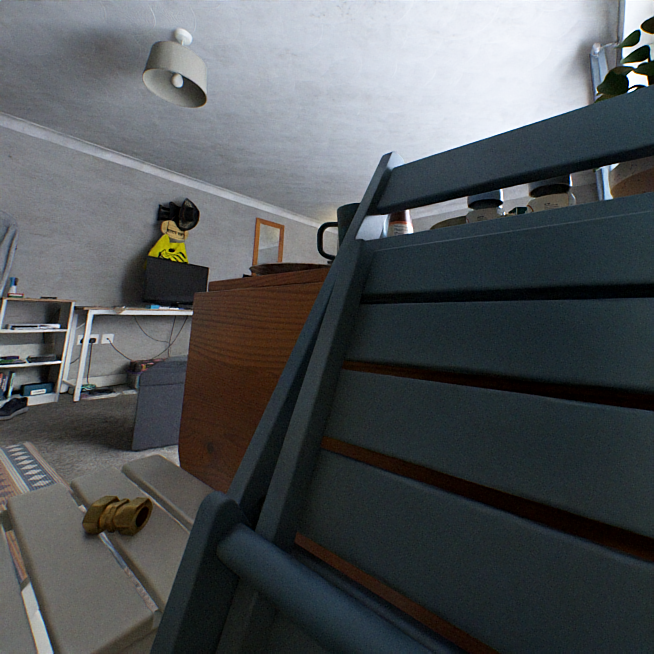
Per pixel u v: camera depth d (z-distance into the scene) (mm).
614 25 1713
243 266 4273
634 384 146
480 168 316
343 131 2788
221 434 459
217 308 516
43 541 306
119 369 3095
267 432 235
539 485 146
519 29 1792
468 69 2082
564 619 122
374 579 287
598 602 120
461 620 138
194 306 564
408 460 184
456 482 257
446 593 145
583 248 190
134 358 3201
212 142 2982
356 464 200
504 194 4126
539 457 152
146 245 3375
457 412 182
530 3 1644
